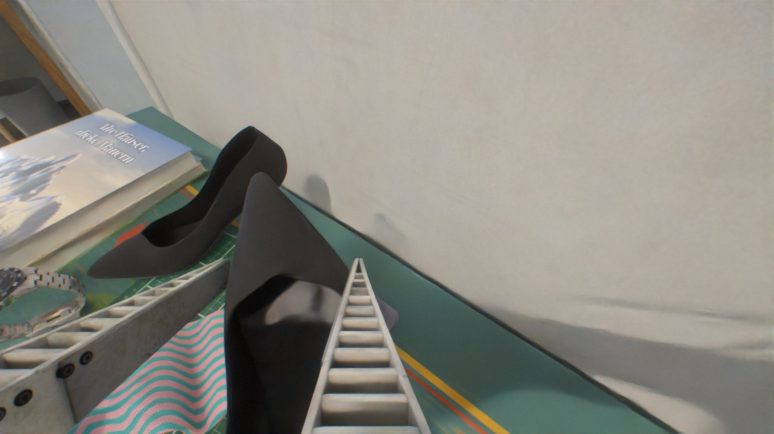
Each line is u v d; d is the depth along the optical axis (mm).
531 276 348
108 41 1327
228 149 340
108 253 328
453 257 419
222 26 436
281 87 434
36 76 1793
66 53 1244
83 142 446
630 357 328
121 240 391
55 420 78
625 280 278
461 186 334
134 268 328
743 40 156
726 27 157
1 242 316
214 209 329
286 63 396
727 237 210
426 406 267
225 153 342
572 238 286
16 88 1478
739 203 195
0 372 74
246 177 321
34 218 340
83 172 398
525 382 282
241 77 487
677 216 221
